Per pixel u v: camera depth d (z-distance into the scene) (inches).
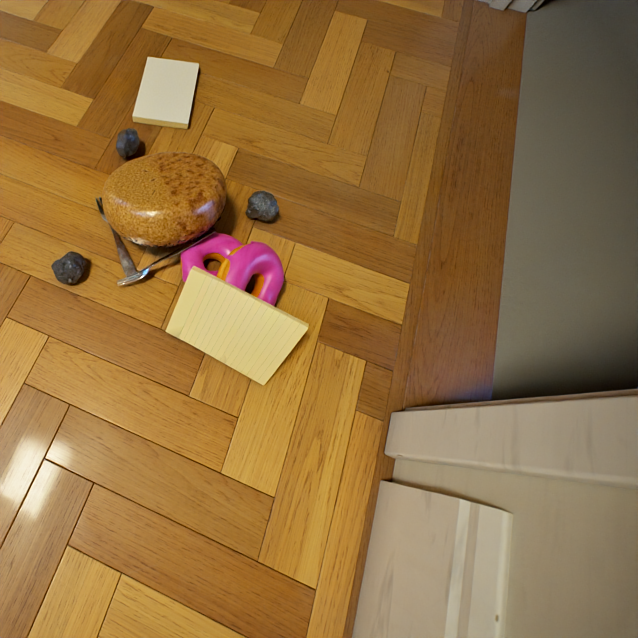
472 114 21.01
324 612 12.85
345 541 13.61
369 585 12.75
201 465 14.47
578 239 18.25
